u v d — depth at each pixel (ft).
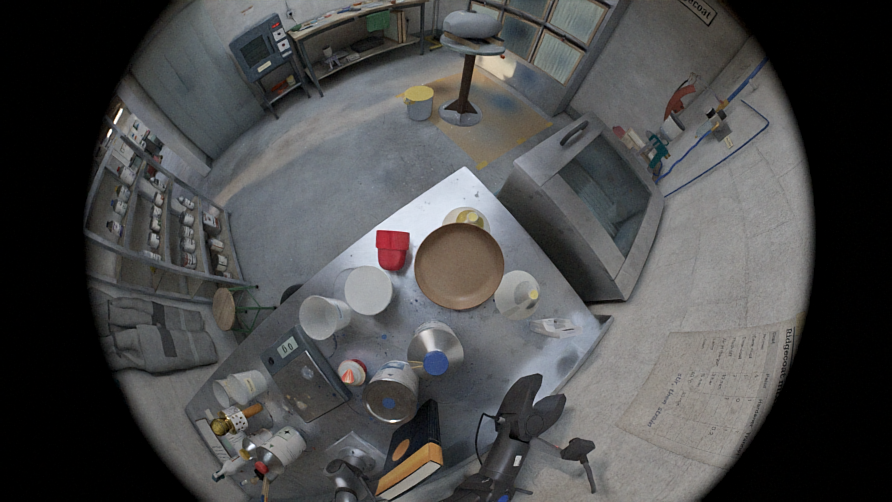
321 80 6.450
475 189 1.904
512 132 6.037
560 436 0.755
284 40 3.213
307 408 1.045
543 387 1.271
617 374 0.866
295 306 1.443
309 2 3.101
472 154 5.596
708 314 0.493
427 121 5.863
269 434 0.889
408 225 1.748
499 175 5.466
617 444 0.426
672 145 2.537
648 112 3.928
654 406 0.442
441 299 1.552
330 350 1.377
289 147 5.270
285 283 4.114
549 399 0.968
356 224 4.729
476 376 1.428
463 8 5.884
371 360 1.396
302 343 1.244
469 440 1.158
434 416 1.076
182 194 4.275
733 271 0.417
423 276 1.562
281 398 1.135
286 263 4.260
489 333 1.543
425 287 1.534
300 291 1.488
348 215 4.776
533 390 0.901
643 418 0.439
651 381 0.590
